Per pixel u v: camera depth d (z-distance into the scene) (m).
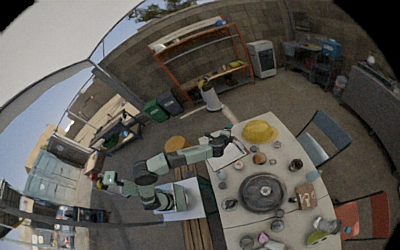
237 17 0.981
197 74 2.278
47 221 0.431
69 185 3.934
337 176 0.725
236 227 0.611
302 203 0.447
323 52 0.611
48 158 3.393
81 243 2.295
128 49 1.509
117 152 3.416
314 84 1.312
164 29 1.259
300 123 1.285
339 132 0.438
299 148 0.632
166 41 1.461
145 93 2.557
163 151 2.383
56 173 3.556
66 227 3.411
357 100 0.488
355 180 0.523
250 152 0.823
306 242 0.323
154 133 2.870
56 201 3.027
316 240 0.246
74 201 3.797
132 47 1.491
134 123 3.376
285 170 0.631
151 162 0.447
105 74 1.769
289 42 1.131
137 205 2.012
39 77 0.556
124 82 2.175
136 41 1.393
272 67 1.727
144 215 1.826
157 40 1.415
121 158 3.105
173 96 2.369
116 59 1.637
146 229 1.658
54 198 3.008
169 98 2.347
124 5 0.501
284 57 1.540
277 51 1.567
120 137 3.336
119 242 1.732
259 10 0.703
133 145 3.100
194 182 1.046
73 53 0.810
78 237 2.524
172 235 1.425
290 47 1.102
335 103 0.970
